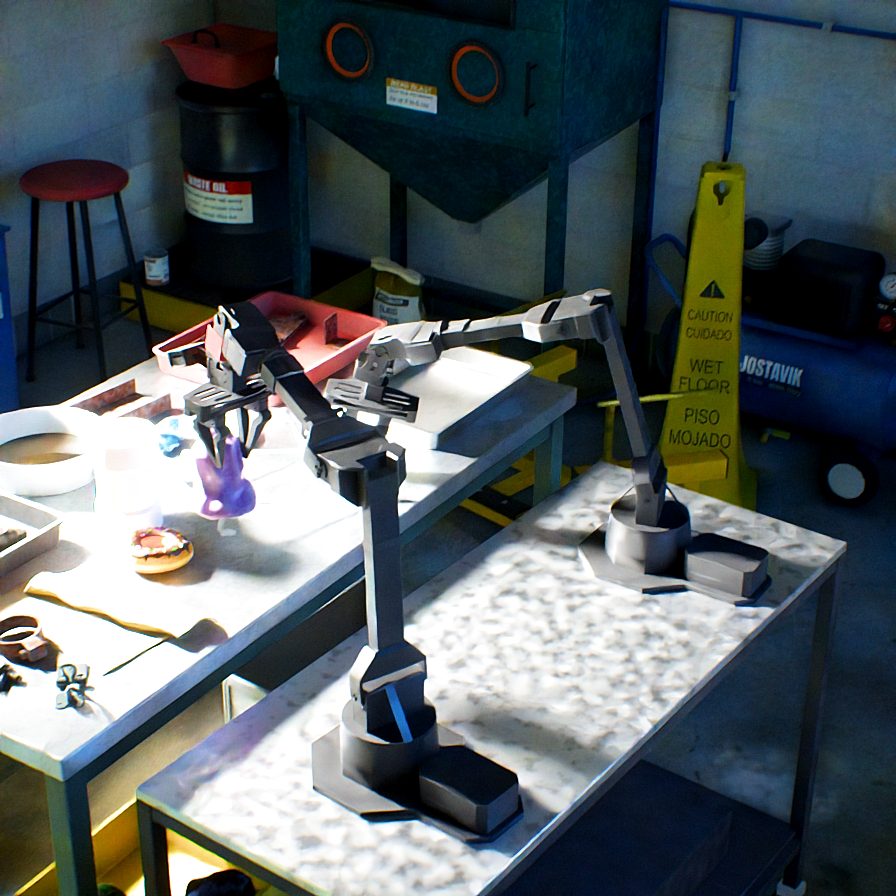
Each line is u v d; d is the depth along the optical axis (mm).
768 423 4688
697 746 3625
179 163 5705
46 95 5126
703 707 3746
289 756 2295
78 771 2222
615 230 5125
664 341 4722
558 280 4594
